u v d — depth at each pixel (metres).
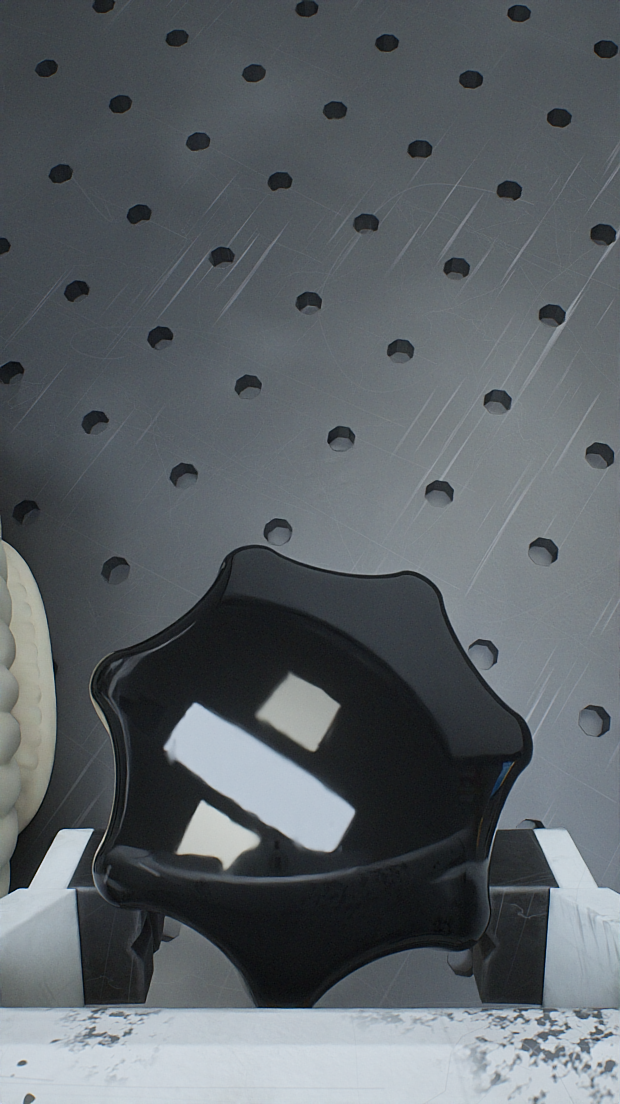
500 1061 0.073
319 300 0.418
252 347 0.408
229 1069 0.072
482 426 0.388
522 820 0.337
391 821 0.102
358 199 0.430
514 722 0.115
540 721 0.348
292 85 0.455
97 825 0.346
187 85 0.459
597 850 0.332
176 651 0.109
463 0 0.466
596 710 0.357
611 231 0.418
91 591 0.376
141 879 0.101
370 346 0.404
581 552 0.368
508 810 0.338
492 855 0.120
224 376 0.404
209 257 0.425
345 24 0.465
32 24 0.479
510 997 0.116
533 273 0.411
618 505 0.373
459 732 0.108
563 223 0.418
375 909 0.100
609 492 0.375
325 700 0.104
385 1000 0.320
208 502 0.385
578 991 0.109
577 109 0.439
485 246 0.417
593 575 0.365
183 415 0.399
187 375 0.405
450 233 0.421
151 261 0.426
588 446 0.382
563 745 0.344
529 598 0.363
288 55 0.461
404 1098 0.070
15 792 0.273
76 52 0.471
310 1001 0.100
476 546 0.372
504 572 0.367
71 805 0.349
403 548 0.373
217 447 0.393
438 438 0.388
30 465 0.396
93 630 0.371
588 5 0.459
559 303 0.405
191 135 0.449
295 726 0.103
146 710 0.106
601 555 0.367
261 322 0.412
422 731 0.106
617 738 0.344
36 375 0.410
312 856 0.099
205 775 0.101
